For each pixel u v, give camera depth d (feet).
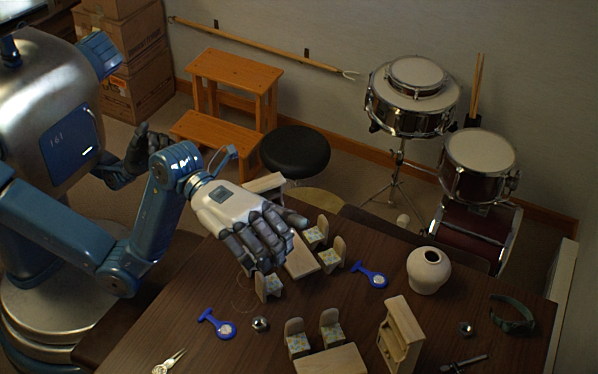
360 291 4.437
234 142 8.726
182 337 4.086
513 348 4.156
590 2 6.767
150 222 4.058
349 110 9.376
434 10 7.690
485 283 4.549
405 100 7.222
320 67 8.864
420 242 5.574
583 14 6.882
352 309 4.320
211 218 3.445
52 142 4.920
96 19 8.947
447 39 7.857
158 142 5.352
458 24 7.658
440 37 7.886
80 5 9.173
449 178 6.994
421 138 7.309
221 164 3.860
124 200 8.870
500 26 7.420
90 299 6.530
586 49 7.112
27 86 4.598
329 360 3.800
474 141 7.052
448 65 8.088
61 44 4.952
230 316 4.225
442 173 7.171
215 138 8.769
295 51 9.144
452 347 4.137
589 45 7.067
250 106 9.396
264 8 8.910
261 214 3.434
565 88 7.531
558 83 7.532
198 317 4.177
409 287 4.486
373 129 7.456
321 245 4.738
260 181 4.520
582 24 6.956
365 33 8.375
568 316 6.841
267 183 4.508
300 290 4.416
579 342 5.845
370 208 9.008
